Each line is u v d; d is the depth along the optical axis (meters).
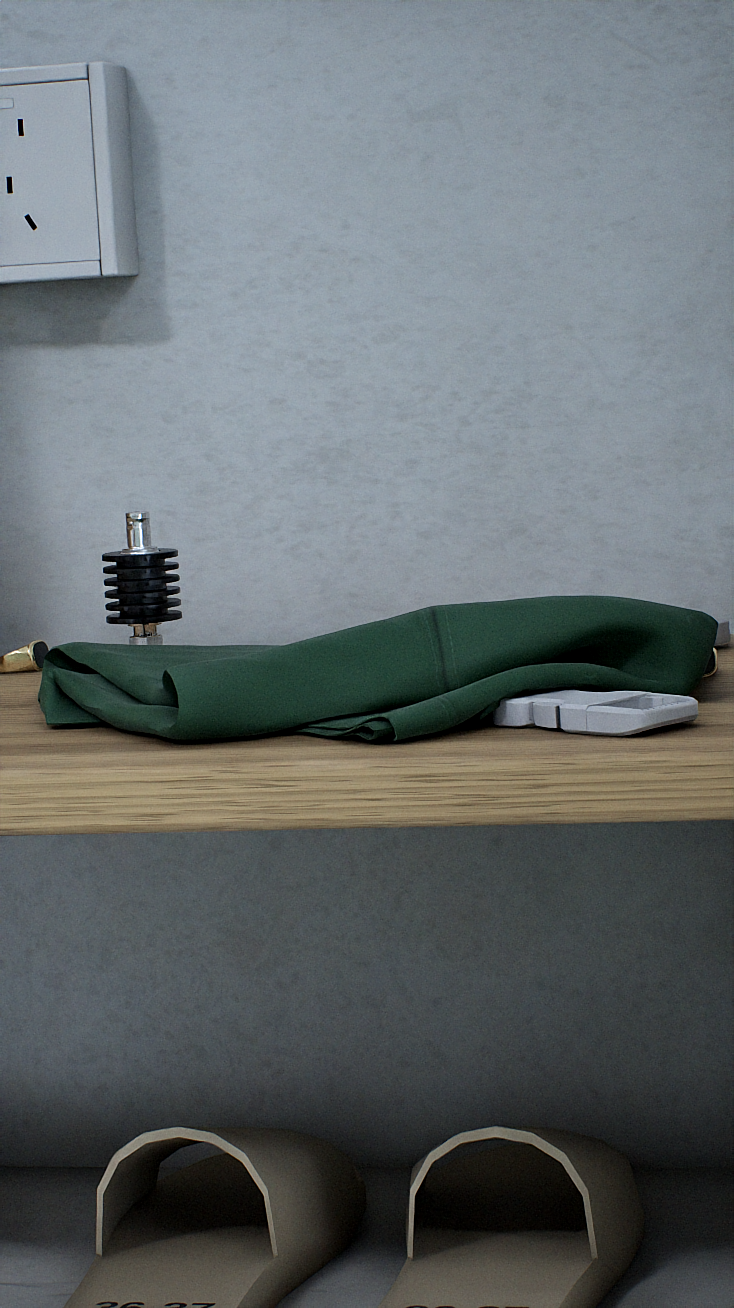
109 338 1.231
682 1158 1.215
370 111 1.197
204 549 1.234
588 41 1.176
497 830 1.212
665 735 0.928
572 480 1.200
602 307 1.189
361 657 0.988
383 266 1.204
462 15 1.185
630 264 1.184
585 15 1.175
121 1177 1.126
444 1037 1.228
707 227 1.176
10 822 0.941
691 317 1.182
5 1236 1.175
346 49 1.196
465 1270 1.053
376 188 1.201
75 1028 1.260
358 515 1.219
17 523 1.249
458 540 1.213
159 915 1.246
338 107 1.200
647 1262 1.098
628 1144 1.218
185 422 1.229
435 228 1.198
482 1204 1.134
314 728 0.973
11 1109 1.271
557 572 1.206
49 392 1.239
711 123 1.171
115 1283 1.058
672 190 1.177
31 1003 1.262
